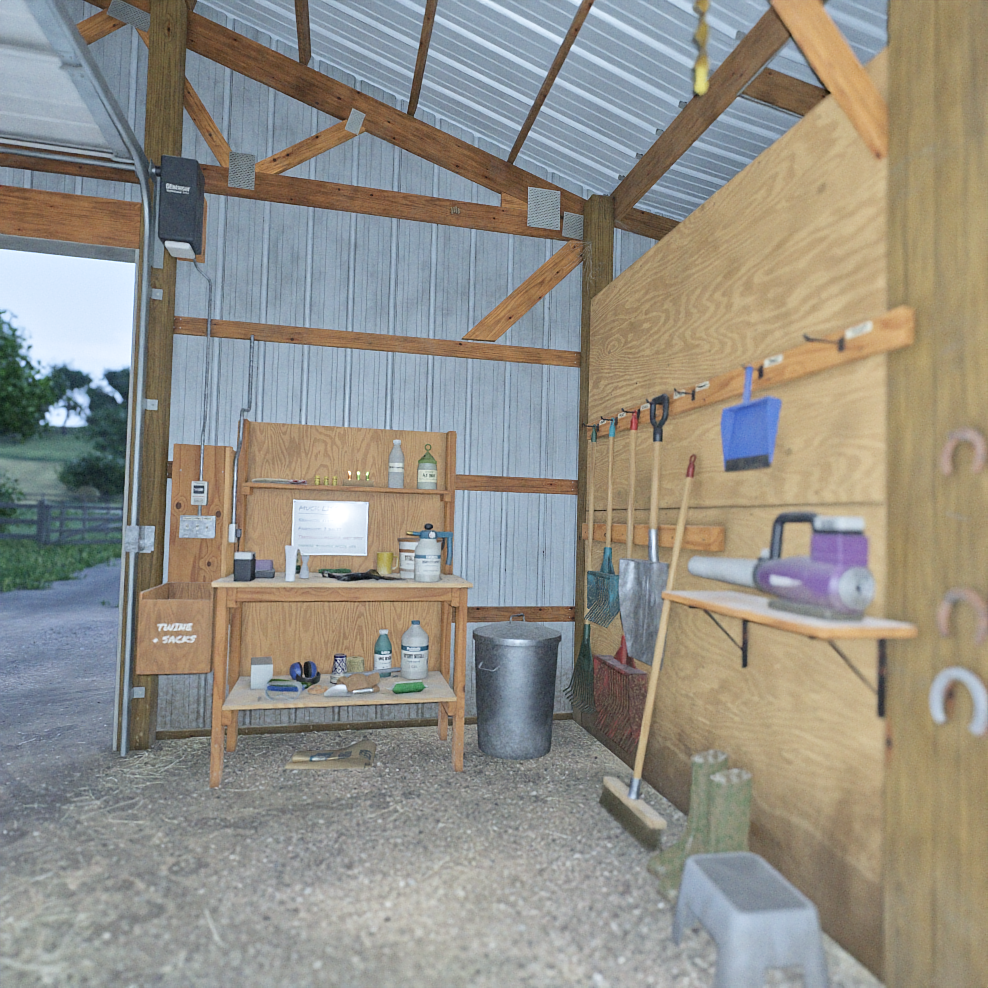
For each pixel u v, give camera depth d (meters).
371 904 1.936
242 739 3.320
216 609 2.863
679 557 2.680
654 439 2.746
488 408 3.776
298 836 2.334
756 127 3.198
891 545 1.659
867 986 1.639
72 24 2.195
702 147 3.395
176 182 3.065
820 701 1.882
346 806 2.587
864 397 1.763
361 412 3.609
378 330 3.644
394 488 3.234
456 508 3.716
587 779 2.925
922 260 1.598
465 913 1.904
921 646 1.564
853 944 1.735
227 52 3.455
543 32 2.957
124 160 2.965
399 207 3.647
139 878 2.038
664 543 2.691
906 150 1.655
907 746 1.593
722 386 2.351
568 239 3.882
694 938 1.810
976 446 1.427
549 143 3.683
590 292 3.752
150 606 2.720
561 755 3.216
